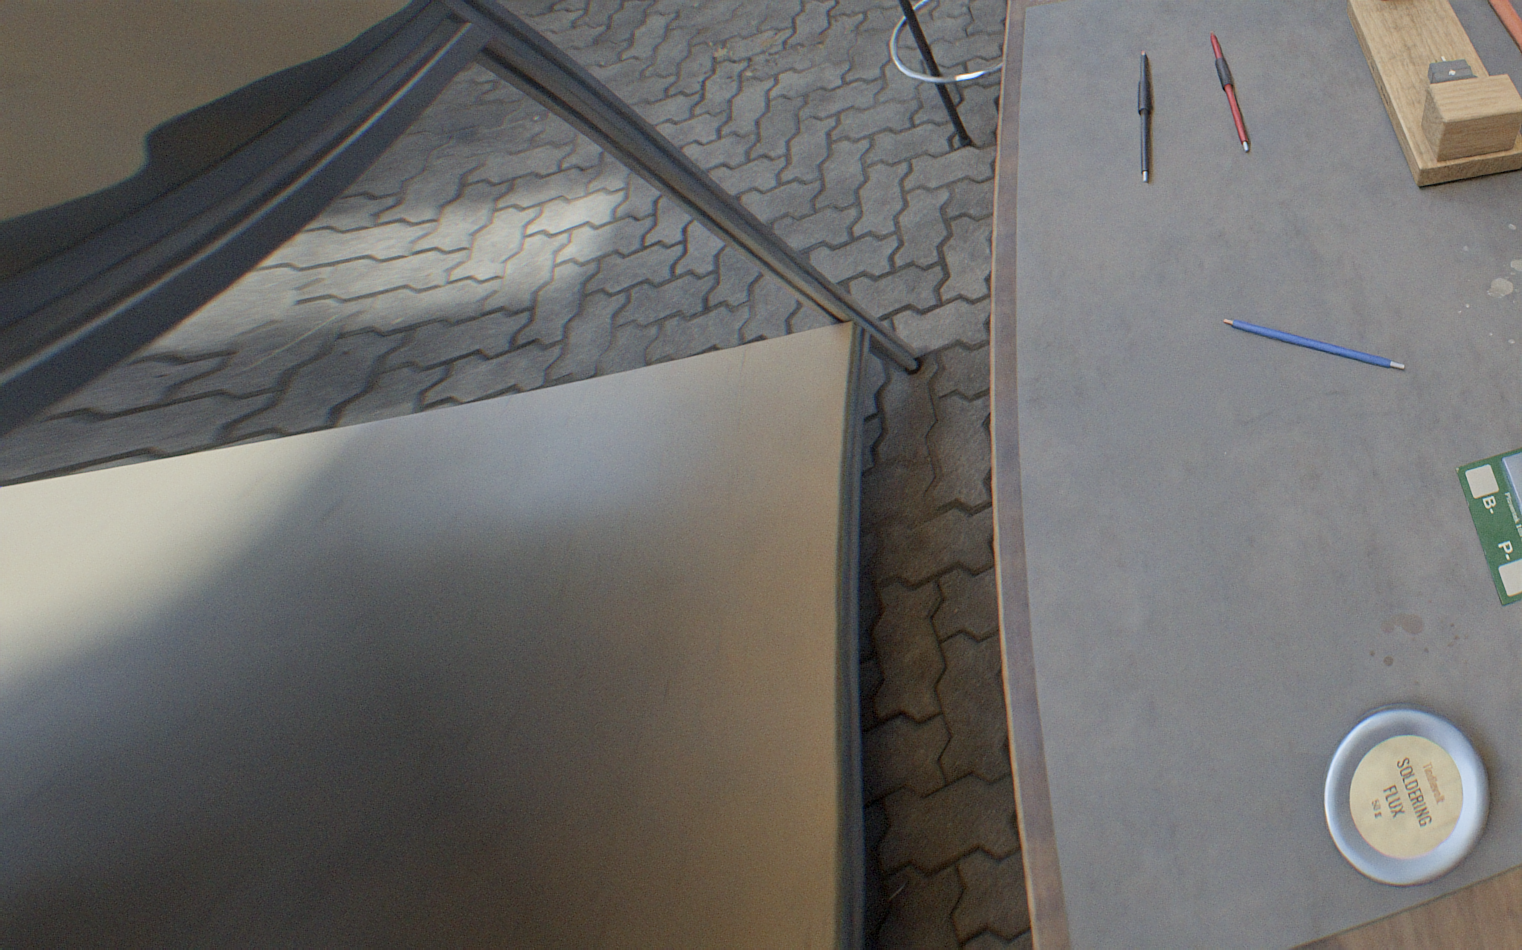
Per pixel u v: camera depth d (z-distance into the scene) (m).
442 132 1.372
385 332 1.099
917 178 1.433
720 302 1.219
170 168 0.336
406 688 0.663
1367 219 0.370
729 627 0.737
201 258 0.340
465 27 0.466
